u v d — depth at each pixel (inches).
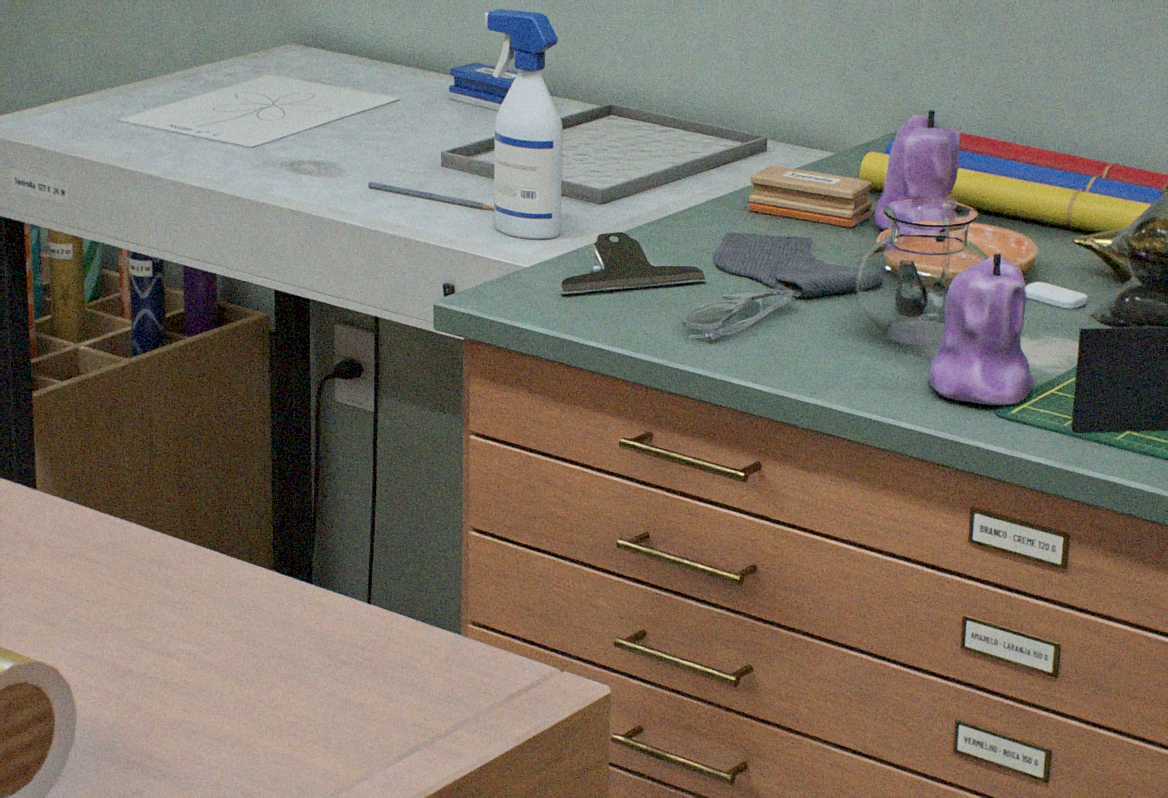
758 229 119.09
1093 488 93.91
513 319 107.44
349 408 161.87
